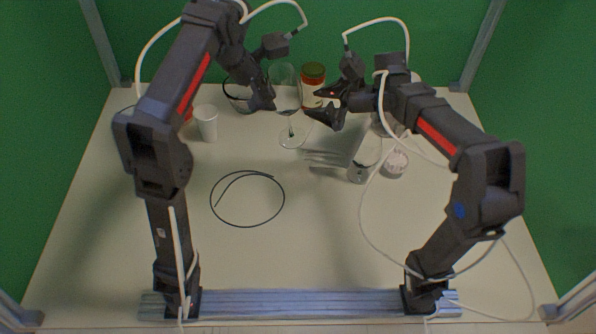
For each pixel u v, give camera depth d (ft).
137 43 4.104
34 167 3.024
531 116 3.393
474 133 1.984
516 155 1.843
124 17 3.892
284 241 3.277
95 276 3.024
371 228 3.388
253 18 3.937
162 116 1.849
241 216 3.412
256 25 3.993
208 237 3.272
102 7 3.811
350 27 4.038
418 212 3.511
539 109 3.288
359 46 4.202
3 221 2.690
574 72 2.895
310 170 3.764
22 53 2.879
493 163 1.900
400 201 3.578
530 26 3.412
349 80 2.651
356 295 2.941
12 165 2.777
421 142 4.054
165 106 1.862
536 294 3.073
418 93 2.349
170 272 2.486
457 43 4.208
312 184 3.660
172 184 2.001
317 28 4.036
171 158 1.877
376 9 3.903
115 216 3.363
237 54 2.453
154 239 2.344
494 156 1.877
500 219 1.913
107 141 3.894
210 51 2.126
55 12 3.294
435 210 3.532
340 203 3.539
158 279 2.596
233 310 2.838
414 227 3.412
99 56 4.087
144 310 2.810
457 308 2.921
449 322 2.910
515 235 3.401
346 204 3.534
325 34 4.088
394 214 3.488
